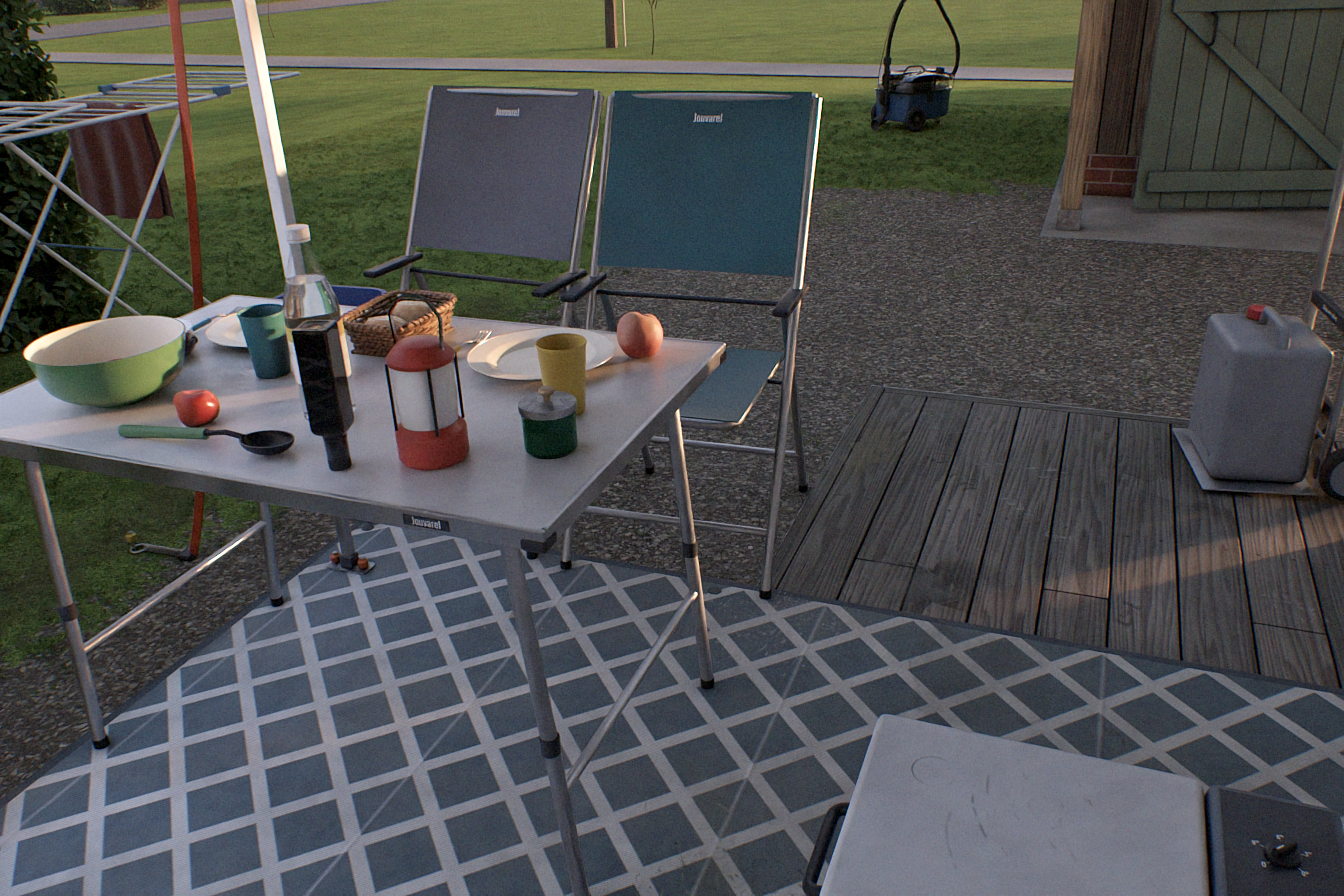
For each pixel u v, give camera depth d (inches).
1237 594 95.10
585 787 76.50
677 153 100.12
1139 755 77.29
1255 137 206.10
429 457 59.02
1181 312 161.52
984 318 162.31
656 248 100.37
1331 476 107.79
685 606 80.49
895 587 98.15
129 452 63.06
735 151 98.46
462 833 73.00
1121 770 54.16
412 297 57.04
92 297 175.77
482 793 76.33
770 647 90.47
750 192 97.95
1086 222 209.31
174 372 69.60
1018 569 100.04
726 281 183.85
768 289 178.99
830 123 322.45
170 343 68.22
